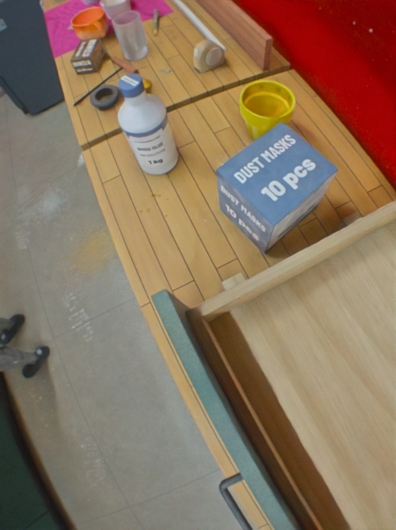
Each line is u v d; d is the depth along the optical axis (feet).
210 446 1.361
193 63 2.142
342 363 1.330
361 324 1.386
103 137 1.940
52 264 4.656
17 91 4.880
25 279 4.564
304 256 1.183
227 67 2.129
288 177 1.334
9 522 2.345
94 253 4.728
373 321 1.391
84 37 2.150
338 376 1.312
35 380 4.069
